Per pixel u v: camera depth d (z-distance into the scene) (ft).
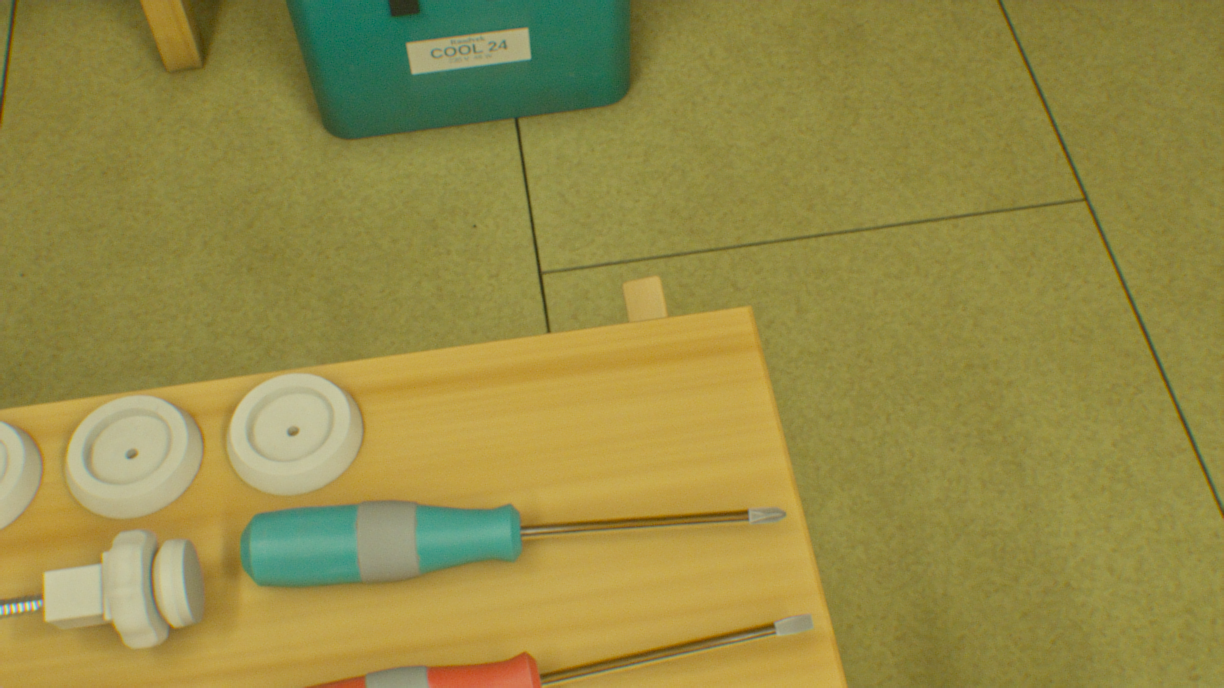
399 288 5.192
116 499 1.904
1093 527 4.573
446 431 1.985
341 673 1.792
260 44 5.919
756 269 5.190
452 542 1.810
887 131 5.543
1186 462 4.693
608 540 1.884
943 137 5.517
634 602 1.834
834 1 5.955
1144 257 5.167
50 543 1.907
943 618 4.417
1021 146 5.480
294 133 5.634
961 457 4.731
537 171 5.484
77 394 4.978
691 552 1.871
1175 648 4.338
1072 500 4.629
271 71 5.829
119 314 5.166
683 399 2.002
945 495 4.654
